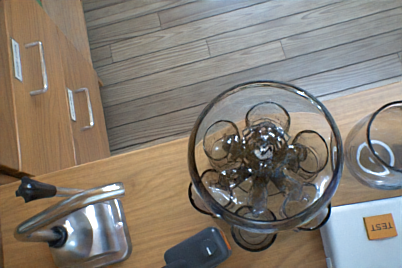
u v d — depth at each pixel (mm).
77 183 497
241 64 1347
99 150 1087
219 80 1340
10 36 722
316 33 1348
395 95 482
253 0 1411
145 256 462
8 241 486
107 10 1468
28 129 701
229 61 1355
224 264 450
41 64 757
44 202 495
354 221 404
